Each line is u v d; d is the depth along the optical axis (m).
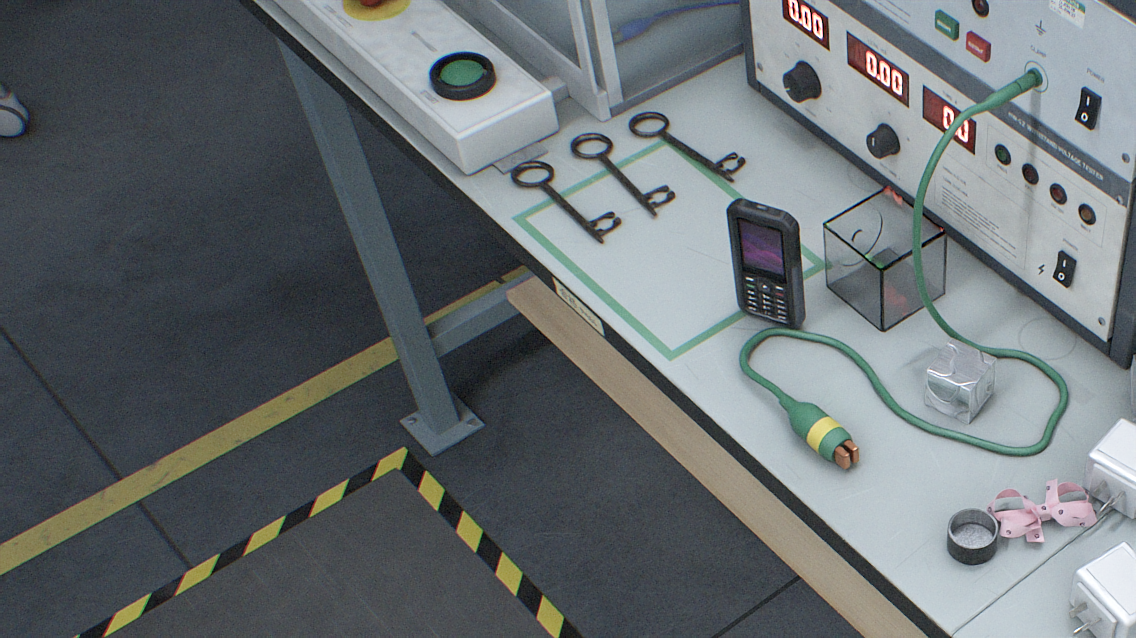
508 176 1.450
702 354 1.324
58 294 2.415
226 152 2.635
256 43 2.820
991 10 1.192
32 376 2.310
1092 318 1.321
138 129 2.661
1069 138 1.208
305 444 2.256
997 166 1.301
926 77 1.306
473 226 2.554
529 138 1.469
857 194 1.459
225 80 2.752
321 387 2.323
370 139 2.674
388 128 1.499
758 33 1.470
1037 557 1.209
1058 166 1.238
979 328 1.359
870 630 1.870
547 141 1.484
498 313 2.212
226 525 2.161
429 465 2.243
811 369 1.319
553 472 2.247
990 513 1.220
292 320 2.405
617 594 2.122
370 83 1.506
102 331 2.372
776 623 2.106
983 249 1.388
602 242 1.396
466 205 1.451
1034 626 1.170
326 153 1.857
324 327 2.399
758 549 2.180
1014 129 1.255
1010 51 1.203
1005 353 1.334
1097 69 1.139
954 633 1.163
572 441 2.284
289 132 2.675
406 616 2.078
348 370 2.346
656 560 2.160
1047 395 1.314
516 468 2.248
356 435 2.271
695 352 1.325
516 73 1.468
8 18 2.830
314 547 2.140
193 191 2.573
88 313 2.393
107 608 2.069
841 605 1.890
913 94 1.334
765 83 1.513
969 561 1.197
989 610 1.177
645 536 2.184
